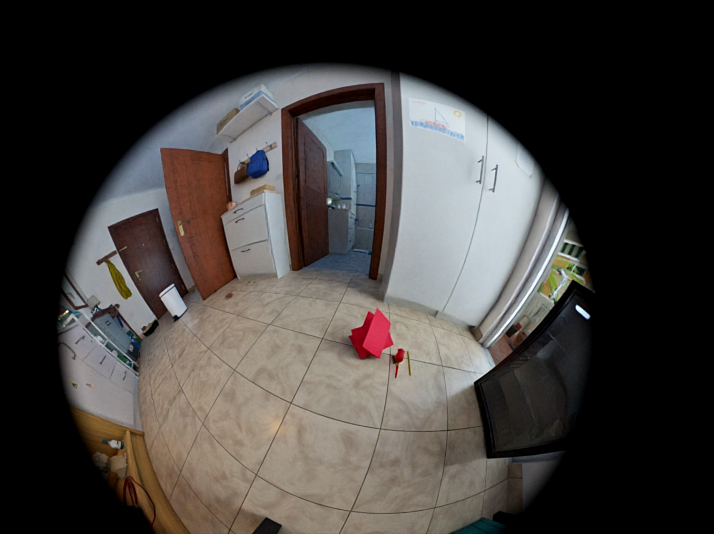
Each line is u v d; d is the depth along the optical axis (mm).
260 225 773
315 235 1330
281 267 1182
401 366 488
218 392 387
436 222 315
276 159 355
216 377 438
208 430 252
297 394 425
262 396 408
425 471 153
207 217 604
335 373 487
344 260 1634
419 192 241
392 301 821
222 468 157
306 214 988
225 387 411
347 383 454
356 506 113
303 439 305
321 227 1380
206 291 1054
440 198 206
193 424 241
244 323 714
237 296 1005
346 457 257
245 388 423
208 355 525
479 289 385
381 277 1079
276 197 656
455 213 215
